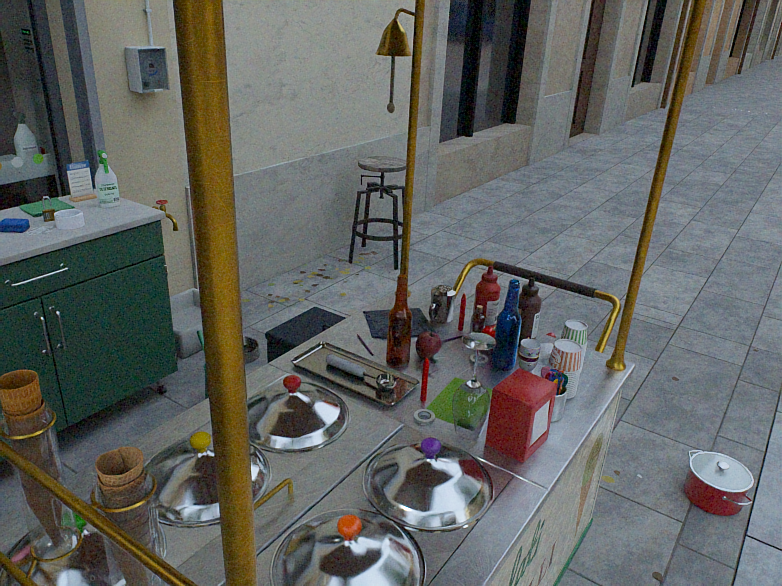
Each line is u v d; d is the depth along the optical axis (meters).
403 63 4.919
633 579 2.203
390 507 1.167
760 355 3.664
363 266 4.570
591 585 2.172
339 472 1.255
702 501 2.503
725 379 3.410
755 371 3.500
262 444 1.324
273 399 1.384
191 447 1.226
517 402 1.275
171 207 3.505
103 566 0.988
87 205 2.714
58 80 2.926
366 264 4.603
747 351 3.703
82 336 2.539
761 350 3.717
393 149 5.082
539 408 1.287
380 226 5.240
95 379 2.646
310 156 4.294
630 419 3.044
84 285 2.484
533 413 1.269
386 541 1.050
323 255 4.718
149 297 2.756
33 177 3.064
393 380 1.540
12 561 1.008
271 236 4.191
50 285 2.368
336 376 1.567
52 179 3.144
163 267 2.773
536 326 1.723
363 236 4.481
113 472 0.726
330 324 2.978
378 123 4.869
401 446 1.286
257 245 4.106
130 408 2.942
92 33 2.881
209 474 1.170
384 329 1.795
